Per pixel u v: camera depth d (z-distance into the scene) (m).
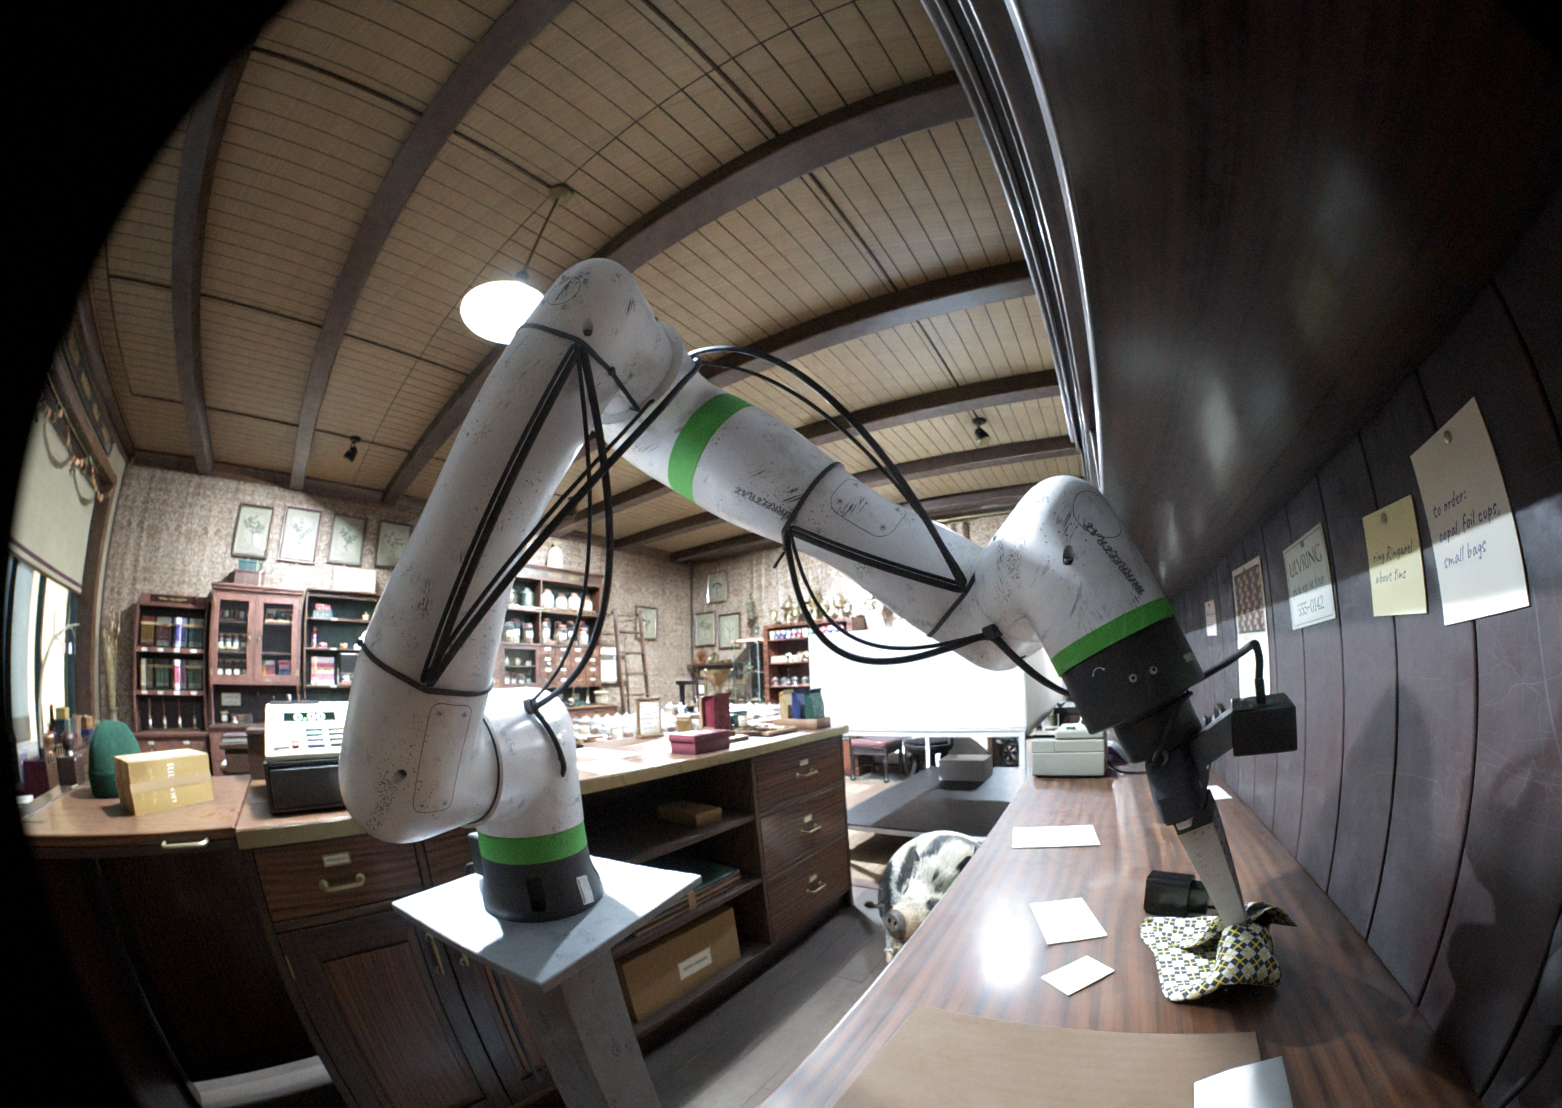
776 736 1.940
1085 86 0.080
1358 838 0.308
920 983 0.353
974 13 0.149
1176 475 0.421
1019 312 2.139
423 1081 0.451
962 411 3.013
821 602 5.998
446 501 0.253
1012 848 0.665
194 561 1.139
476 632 0.287
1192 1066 0.200
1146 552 0.758
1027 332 2.309
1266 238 0.128
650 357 0.347
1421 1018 0.144
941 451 3.917
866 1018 0.307
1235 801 0.722
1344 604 0.355
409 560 0.246
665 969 1.233
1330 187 0.087
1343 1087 0.132
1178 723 0.315
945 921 0.464
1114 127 0.095
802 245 1.638
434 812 0.273
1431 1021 0.133
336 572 2.426
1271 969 0.248
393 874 0.581
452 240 1.029
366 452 2.218
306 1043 0.386
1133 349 0.233
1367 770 0.308
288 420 1.420
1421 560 0.220
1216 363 0.233
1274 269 0.144
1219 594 0.862
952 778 4.043
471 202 0.902
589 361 0.279
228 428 1.051
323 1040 0.293
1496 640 0.147
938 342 2.424
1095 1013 0.284
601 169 1.015
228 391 0.827
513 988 0.756
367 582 2.711
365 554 2.795
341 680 2.509
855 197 1.393
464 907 0.380
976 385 2.851
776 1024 1.306
